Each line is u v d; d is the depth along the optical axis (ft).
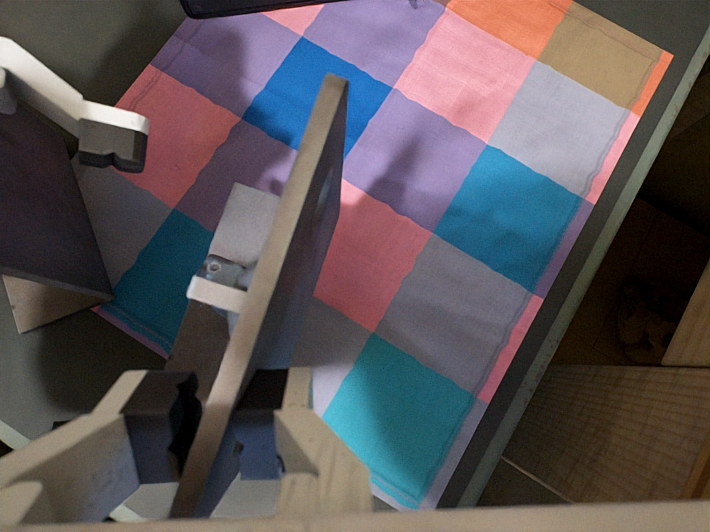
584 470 0.825
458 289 0.823
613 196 0.871
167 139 0.859
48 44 0.892
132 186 0.839
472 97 0.898
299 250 0.344
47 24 0.900
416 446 0.769
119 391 0.297
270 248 0.282
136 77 0.885
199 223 0.830
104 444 0.267
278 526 0.173
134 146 0.434
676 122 1.573
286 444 0.270
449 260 0.833
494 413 0.786
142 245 0.819
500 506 3.058
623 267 2.331
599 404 0.900
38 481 0.221
